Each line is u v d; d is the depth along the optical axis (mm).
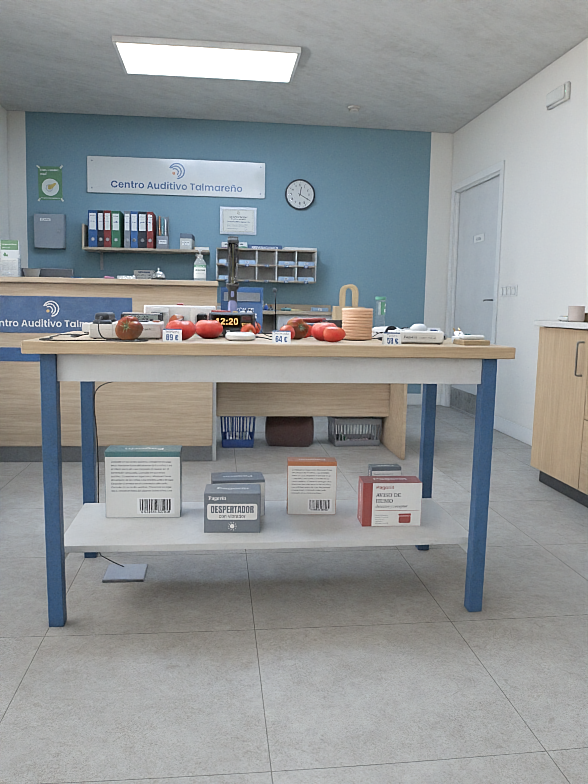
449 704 1560
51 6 3638
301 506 2283
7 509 2952
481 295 5627
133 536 2032
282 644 1830
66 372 1817
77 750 1366
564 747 1405
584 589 2226
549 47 4071
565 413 3263
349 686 1630
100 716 1484
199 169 5925
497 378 5203
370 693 1602
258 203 6049
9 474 3549
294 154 6031
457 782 1296
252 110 5599
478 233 5694
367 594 2164
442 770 1331
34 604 2031
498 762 1356
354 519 2244
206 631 1893
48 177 5794
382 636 1886
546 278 4423
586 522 2942
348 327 2095
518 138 4834
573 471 3184
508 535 2757
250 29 3927
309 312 5713
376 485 2159
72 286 3713
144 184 5884
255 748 1390
